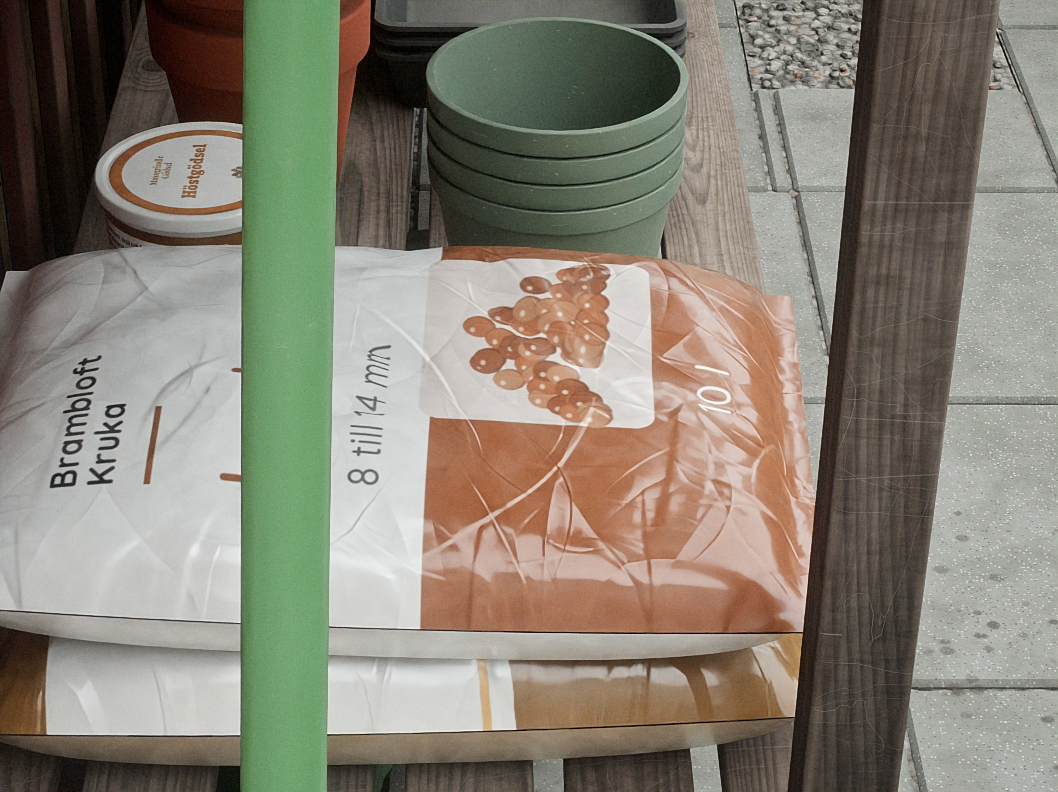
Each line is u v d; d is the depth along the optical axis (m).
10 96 1.752
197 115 1.685
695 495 1.190
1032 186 2.278
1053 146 2.344
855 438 1.030
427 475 1.180
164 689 1.208
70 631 1.184
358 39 1.675
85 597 1.166
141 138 1.550
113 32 2.266
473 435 1.203
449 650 1.185
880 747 1.125
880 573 1.069
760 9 2.606
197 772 1.254
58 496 1.177
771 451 1.241
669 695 1.221
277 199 0.436
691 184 1.776
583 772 1.257
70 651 1.217
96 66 2.126
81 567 1.162
